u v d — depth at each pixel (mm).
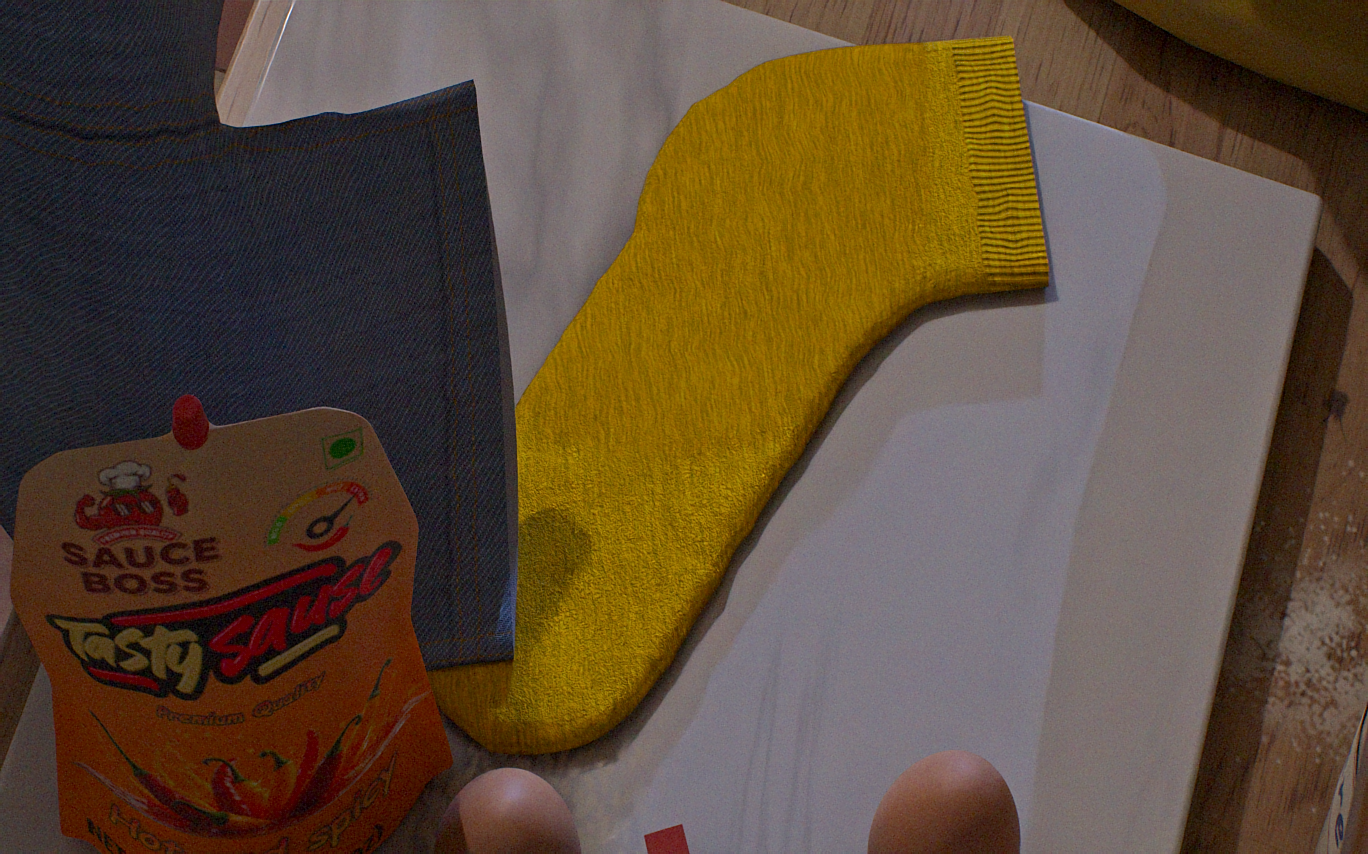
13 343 993
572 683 1033
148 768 952
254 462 862
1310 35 1124
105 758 963
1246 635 1069
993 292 1095
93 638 909
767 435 1068
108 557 878
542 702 1030
